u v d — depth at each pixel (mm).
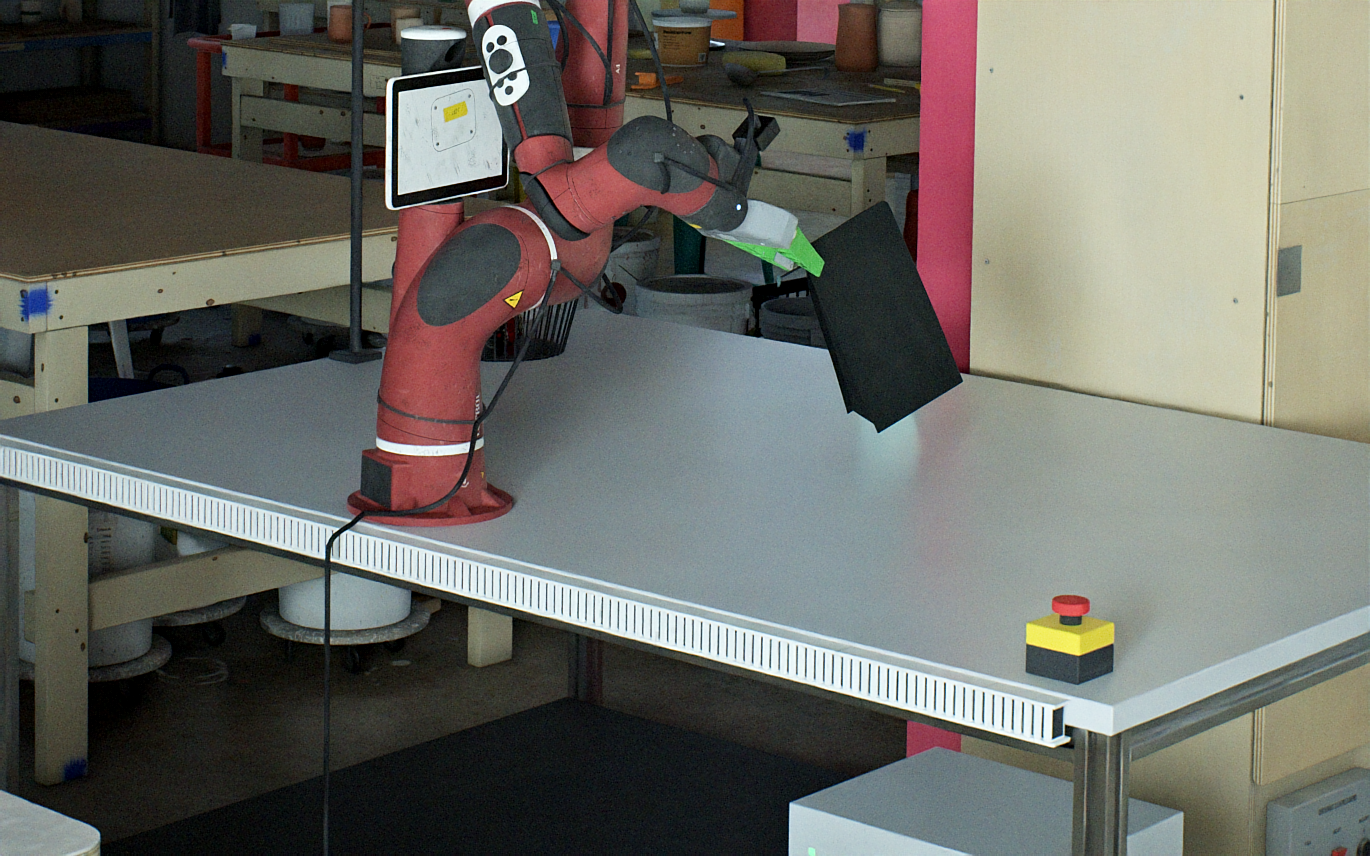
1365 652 3845
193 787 5876
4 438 4606
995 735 3534
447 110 4165
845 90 8742
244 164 7190
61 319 5820
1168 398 4976
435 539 4068
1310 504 4310
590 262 4251
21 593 6310
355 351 5167
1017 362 5170
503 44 4052
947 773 4397
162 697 6403
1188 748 4985
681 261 9602
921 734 5397
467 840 4931
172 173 7039
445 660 6673
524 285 4139
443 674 6577
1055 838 4150
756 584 3879
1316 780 5046
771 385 5019
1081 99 5058
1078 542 4096
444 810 5063
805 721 6302
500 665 6643
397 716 6301
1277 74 4816
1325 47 4883
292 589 6592
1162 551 4057
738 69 8753
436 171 4154
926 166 5327
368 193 6790
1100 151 5038
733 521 4178
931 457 4550
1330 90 4901
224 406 4819
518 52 4045
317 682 6513
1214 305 4910
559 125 4012
